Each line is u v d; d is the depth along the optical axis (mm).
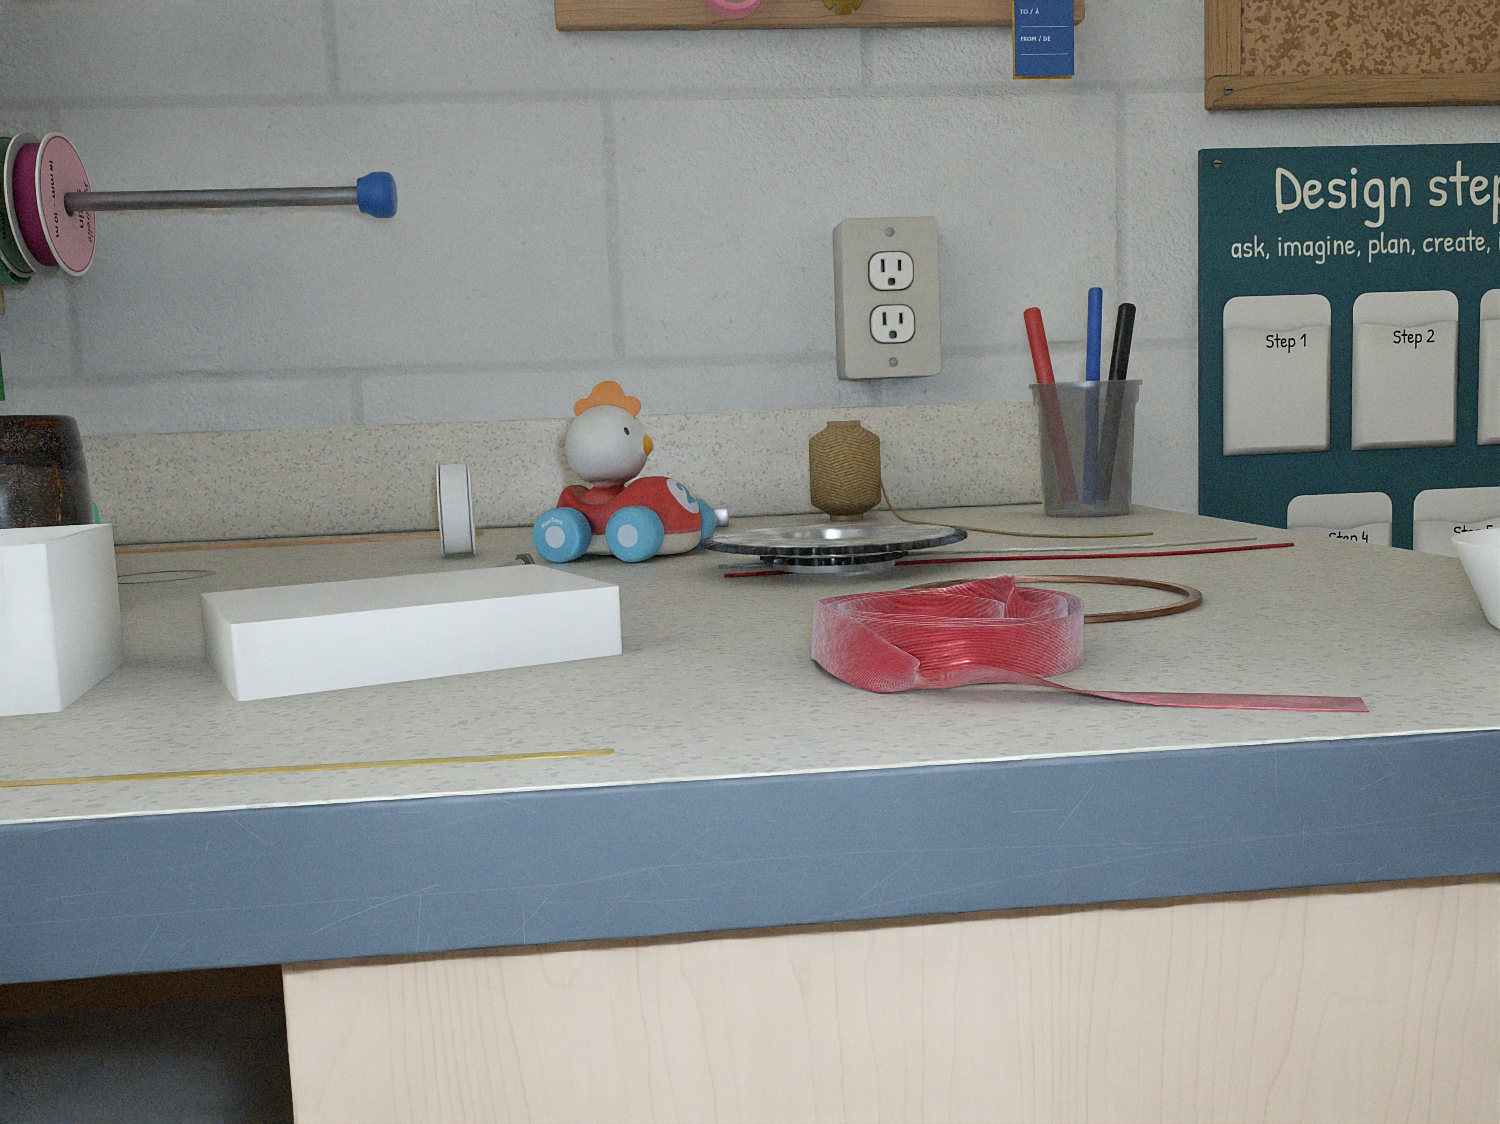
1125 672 381
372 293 1008
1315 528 1087
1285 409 1073
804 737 319
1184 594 522
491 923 284
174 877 276
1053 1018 325
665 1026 316
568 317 1024
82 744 340
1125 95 1051
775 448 1012
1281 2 1036
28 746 340
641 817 284
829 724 331
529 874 283
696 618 514
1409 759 300
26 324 986
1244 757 296
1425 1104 338
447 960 309
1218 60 1032
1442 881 332
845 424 936
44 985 970
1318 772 298
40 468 576
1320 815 300
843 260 1000
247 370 1007
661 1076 317
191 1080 1059
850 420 1016
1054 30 997
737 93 1023
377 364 1015
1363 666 376
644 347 1032
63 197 860
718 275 1032
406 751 320
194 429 1006
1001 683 372
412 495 990
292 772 304
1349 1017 333
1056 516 916
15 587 377
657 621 510
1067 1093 328
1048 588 560
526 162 1009
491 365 1026
